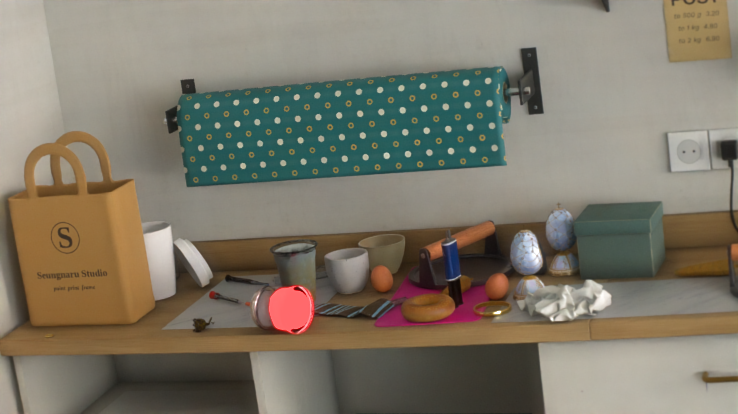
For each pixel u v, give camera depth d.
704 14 3.056
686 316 2.734
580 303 2.826
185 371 3.618
